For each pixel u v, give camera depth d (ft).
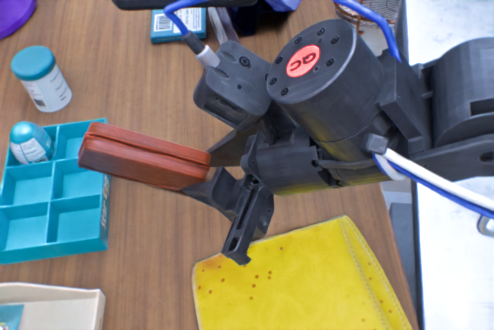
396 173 1.051
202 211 1.953
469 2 2.837
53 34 2.575
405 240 4.126
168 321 1.728
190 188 1.491
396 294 1.724
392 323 1.642
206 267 1.789
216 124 2.182
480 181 2.210
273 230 1.887
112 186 2.045
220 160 1.565
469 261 2.016
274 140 1.249
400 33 3.217
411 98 1.036
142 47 2.477
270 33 2.468
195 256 1.852
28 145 1.972
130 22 2.584
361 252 1.784
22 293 1.725
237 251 1.220
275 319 1.645
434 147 1.017
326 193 1.958
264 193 1.315
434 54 2.640
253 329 1.633
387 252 1.809
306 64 1.004
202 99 1.141
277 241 1.815
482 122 0.935
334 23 1.019
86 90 2.346
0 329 1.684
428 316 1.910
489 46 1.002
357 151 1.059
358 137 1.028
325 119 0.994
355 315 1.659
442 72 1.050
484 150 0.963
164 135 2.169
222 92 1.110
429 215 2.138
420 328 1.968
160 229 1.923
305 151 1.197
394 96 0.971
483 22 2.743
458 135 0.974
